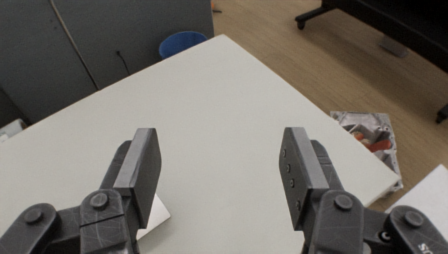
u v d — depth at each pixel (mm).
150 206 103
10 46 1242
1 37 1186
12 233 70
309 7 2167
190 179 405
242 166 406
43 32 1283
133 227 88
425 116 1438
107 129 481
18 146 490
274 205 366
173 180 407
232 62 539
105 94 534
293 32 1988
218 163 414
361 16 1461
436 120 1383
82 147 466
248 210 367
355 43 1847
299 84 1679
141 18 1509
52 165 453
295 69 1758
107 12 1384
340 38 1894
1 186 444
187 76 532
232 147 427
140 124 478
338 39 1889
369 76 1653
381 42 1804
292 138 99
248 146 424
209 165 414
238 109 468
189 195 390
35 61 1364
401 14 1445
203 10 1672
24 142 493
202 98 494
